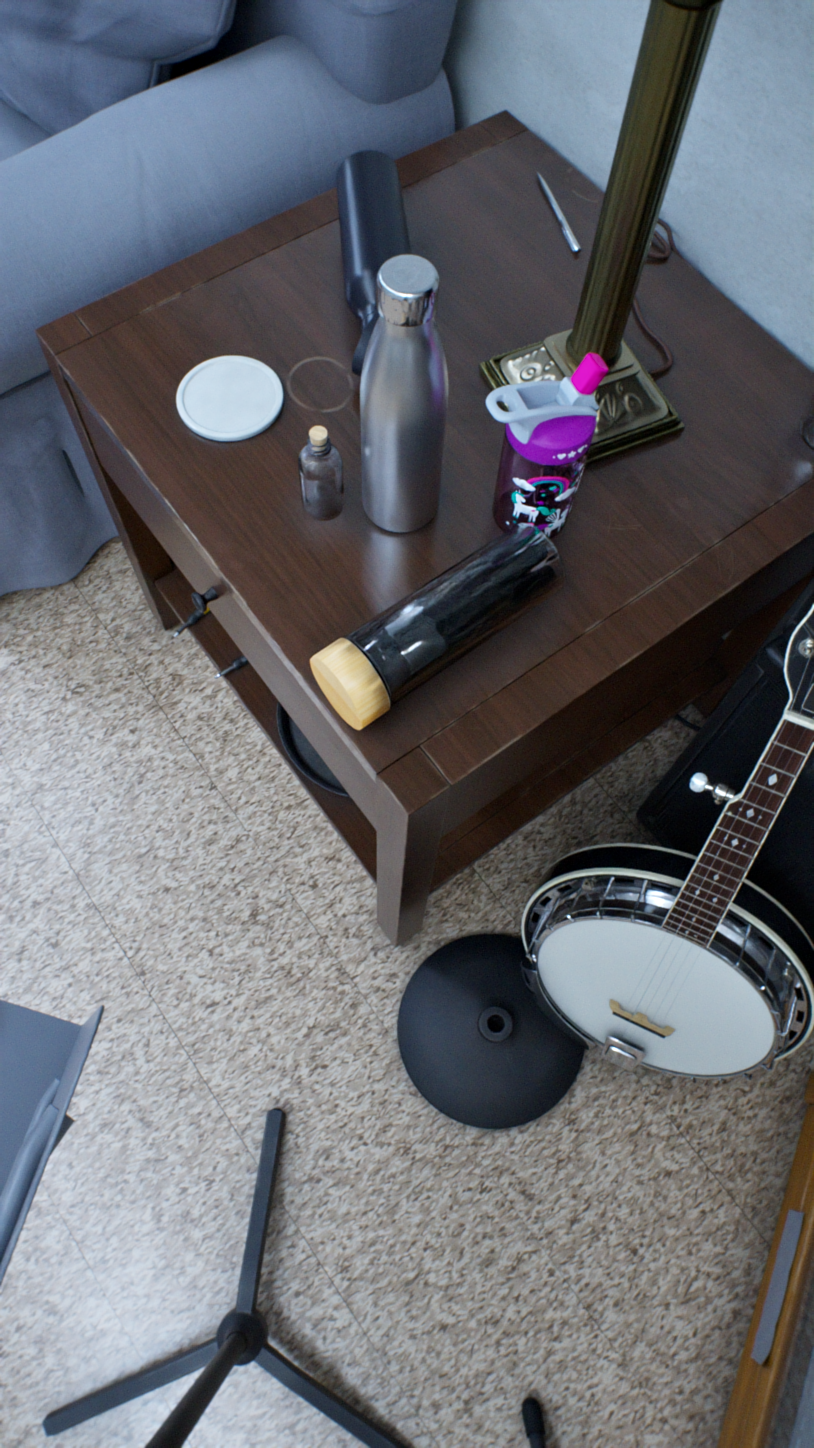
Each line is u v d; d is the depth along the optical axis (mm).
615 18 999
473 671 835
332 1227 1172
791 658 753
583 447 773
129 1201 1177
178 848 1359
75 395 1003
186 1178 1189
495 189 1082
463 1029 1229
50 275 1053
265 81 1112
